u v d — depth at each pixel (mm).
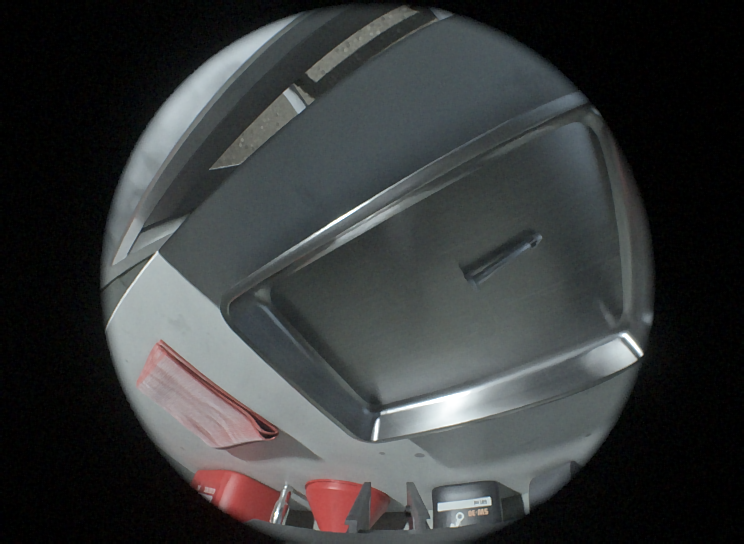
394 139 112
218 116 88
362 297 156
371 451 271
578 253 126
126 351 239
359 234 135
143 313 197
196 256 158
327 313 166
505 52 87
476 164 110
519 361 171
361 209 101
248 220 140
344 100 105
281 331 173
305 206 133
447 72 95
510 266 135
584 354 155
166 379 237
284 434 274
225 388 238
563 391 148
